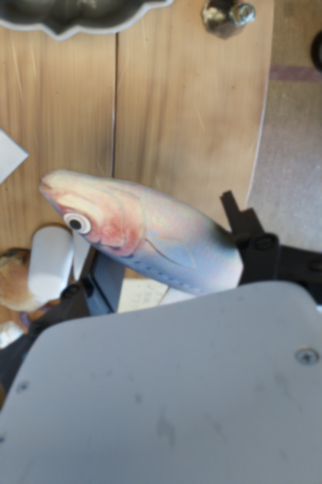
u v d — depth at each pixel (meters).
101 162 0.391
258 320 0.066
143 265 0.141
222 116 0.364
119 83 0.365
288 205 1.131
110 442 0.050
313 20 0.942
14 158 0.389
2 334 0.462
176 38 0.346
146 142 0.380
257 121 0.361
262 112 0.358
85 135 0.384
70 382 0.073
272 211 1.143
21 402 0.072
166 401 0.055
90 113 0.377
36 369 0.084
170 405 0.054
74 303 0.121
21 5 0.328
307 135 1.051
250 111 0.359
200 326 0.074
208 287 0.143
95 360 0.078
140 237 0.130
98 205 0.133
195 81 0.356
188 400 0.053
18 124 0.387
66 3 0.341
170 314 0.084
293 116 1.038
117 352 0.077
